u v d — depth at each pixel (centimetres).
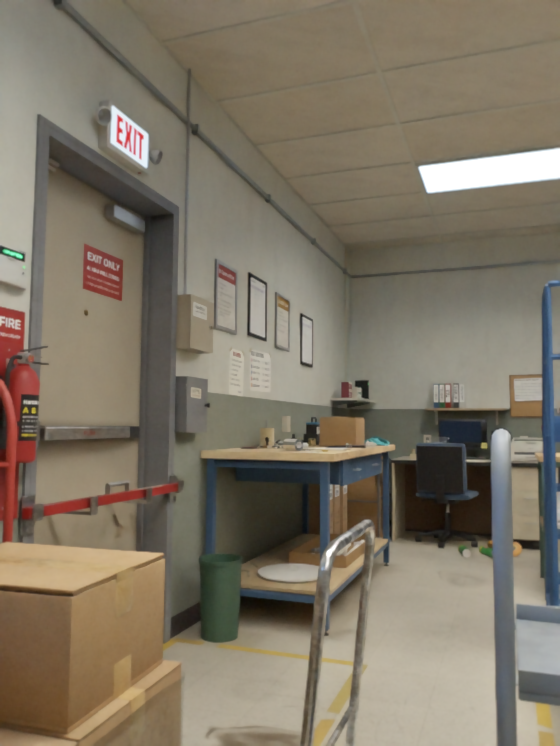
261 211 438.0
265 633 319.1
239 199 402.1
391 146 427.8
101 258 288.7
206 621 307.3
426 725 221.9
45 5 234.5
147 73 300.9
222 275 373.7
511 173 466.6
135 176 289.3
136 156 281.1
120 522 298.6
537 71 336.4
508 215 564.9
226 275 379.0
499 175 470.5
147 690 96.0
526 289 618.3
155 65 308.0
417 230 609.9
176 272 321.0
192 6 286.3
